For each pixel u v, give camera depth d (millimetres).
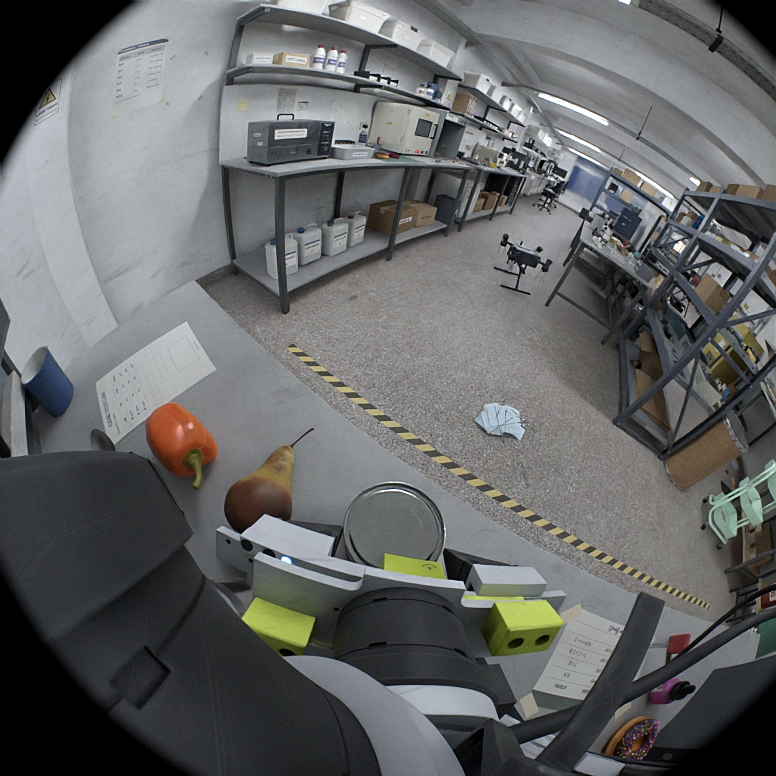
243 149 1149
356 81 1274
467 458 1313
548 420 1606
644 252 2750
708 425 1258
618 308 2938
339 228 1804
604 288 3512
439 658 54
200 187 1126
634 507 1310
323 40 903
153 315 359
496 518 1139
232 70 626
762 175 729
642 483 1446
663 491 1435
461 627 80
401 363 1606
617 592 256
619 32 716
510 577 125
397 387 1488
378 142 1800
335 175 2034
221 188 1263
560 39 1093
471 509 313
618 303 3037
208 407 301
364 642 62
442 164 1972
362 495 195
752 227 999
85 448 182
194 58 437
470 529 296
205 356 345
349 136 1752
